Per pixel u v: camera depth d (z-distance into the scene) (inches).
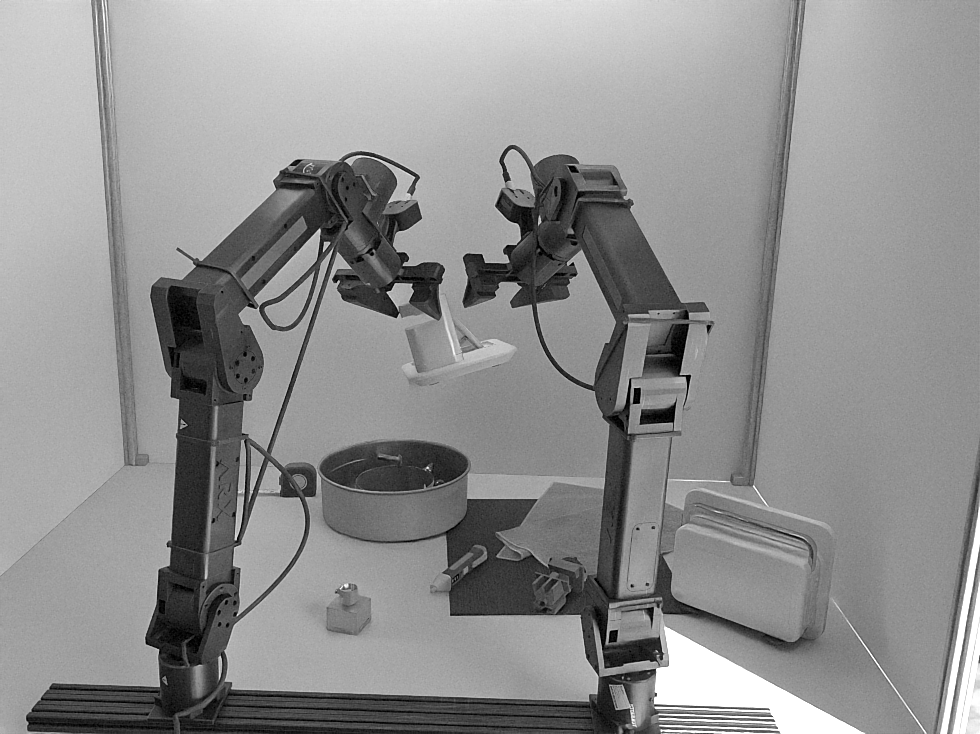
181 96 62.34
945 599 38.86
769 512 47.49
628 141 62.68
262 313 38.48
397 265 46.27
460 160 63.14
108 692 39.99
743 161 62.91
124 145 63.18
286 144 63.02
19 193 52.03
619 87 61.82
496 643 46.19
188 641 38.05
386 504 55.94
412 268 46.70
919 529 41.42
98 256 62.54
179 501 37.85
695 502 50.17
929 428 40.78
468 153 63.01
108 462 65.26
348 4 60.76
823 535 45.85
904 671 42.45
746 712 40.13
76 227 59.16
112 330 65.21
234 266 36.80
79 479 60.76
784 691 42.94
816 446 54.96
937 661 39.37
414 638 46.41
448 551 55.69
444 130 62.66
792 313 60.23
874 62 48.16
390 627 47.36
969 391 37.44
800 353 58.39
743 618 47.38
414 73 61.77
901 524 43.25
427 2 60.66
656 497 36.45
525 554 54.93
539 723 38.80
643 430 35.17
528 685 42.79
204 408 36.92
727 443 67.90
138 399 67.66
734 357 66.29
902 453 43.39
